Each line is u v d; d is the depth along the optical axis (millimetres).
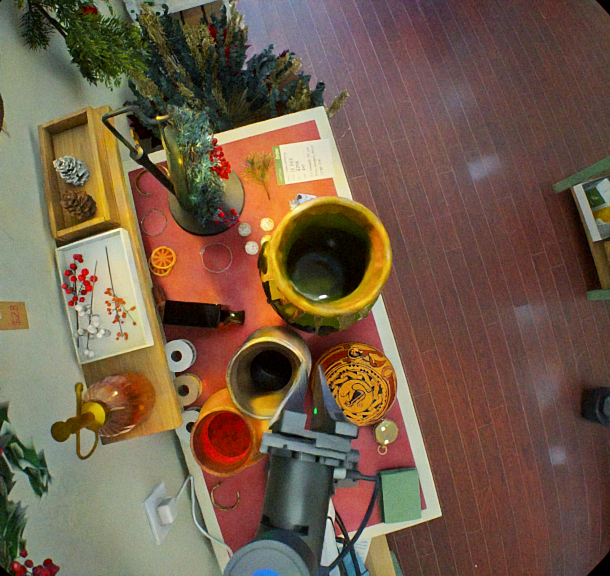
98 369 527
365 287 486
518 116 1594
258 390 565
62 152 549
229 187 793
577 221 1552
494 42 1627
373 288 461
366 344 708
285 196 804
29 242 480
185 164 554
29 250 476
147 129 1104
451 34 1630
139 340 528
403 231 1548
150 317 533
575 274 1531
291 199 803
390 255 462
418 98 1599
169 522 589
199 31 1107
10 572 216
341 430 279
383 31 1629
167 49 1133
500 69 1614
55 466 408
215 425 739
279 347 525
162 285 788
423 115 1592
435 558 1430
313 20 1635
